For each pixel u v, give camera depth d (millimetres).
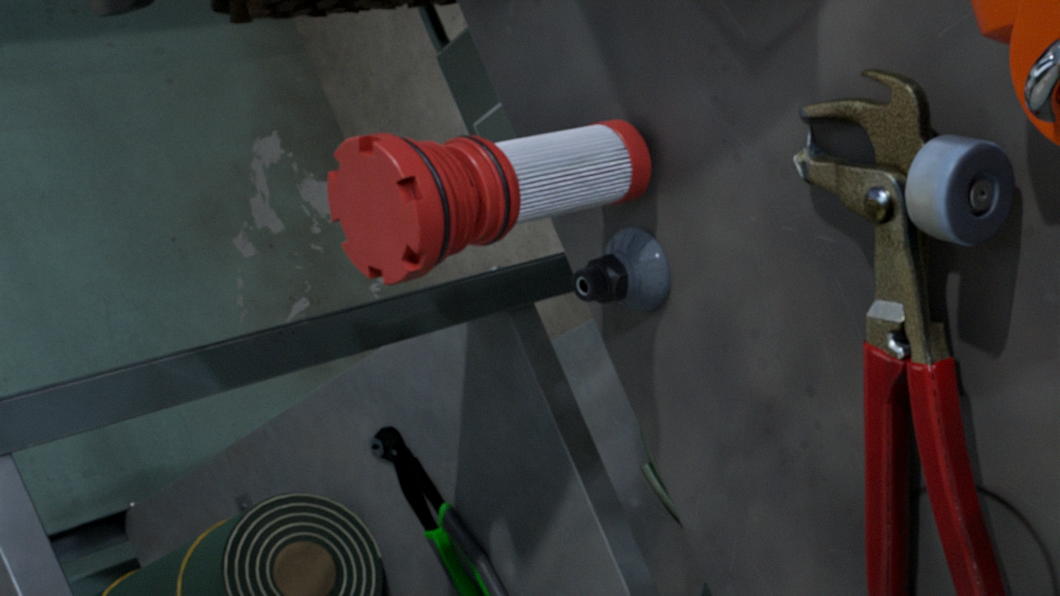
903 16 479
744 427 580
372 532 1449
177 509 1706
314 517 1415
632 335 606
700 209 561
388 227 487
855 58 496
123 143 2024
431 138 2131
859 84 498
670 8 541
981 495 516
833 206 520
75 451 1872
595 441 1886
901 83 466
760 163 535
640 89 563
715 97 540
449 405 1304
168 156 2063
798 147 522
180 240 2042
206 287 2049
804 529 576
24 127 1938
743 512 595
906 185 455
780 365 558
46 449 1849
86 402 961
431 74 2089
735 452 588
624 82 567
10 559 909
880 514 524
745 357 569
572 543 1249
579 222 606
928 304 483
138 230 2005
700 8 532
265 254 2123
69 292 1920
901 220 474
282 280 2131
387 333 1128
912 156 471
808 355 548
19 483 924
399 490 1396
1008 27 406
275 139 2184
